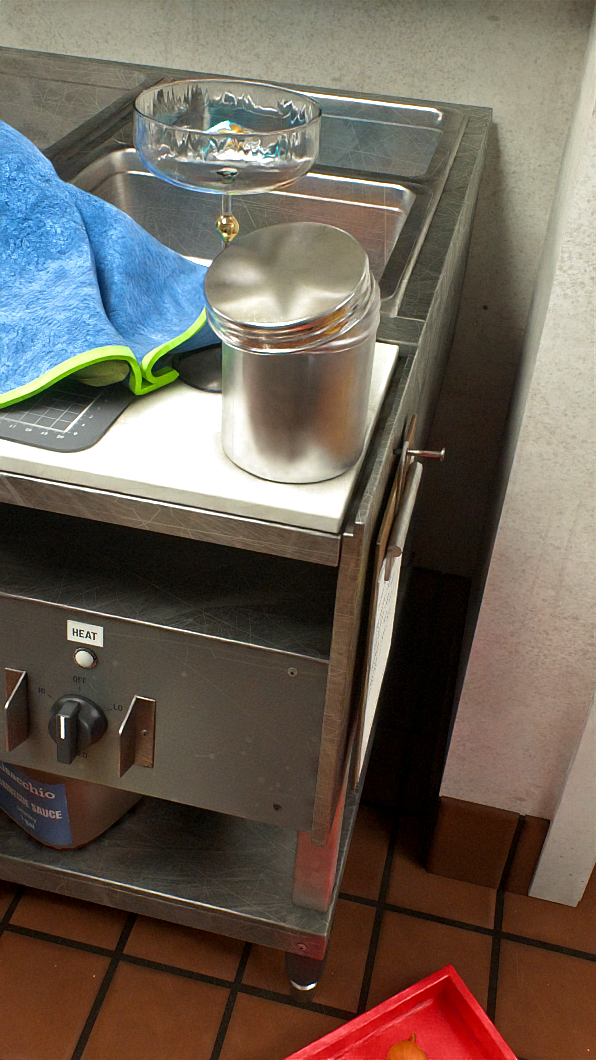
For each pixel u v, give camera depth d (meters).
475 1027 1.169
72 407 0.599
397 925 1.291
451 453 1.486
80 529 0.740
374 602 0.612
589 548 0.999
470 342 1.374
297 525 0.543
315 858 1.015
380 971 1.242
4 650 0.707
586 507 0.972
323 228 0.526
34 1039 1.156
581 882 1.292
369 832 1.400
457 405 1.436
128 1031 1.168
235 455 0.558
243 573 0.711
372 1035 1.170
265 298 0.496
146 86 1.129
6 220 0.629
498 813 1.258
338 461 0.552
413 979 1.236
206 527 0.556
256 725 0.687
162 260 0.687
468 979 1.240
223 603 0.685
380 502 0.607
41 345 0.588
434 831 1.307
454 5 1.137
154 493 0.552
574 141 0.965
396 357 0.685
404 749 1.520
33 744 0.740
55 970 1.220
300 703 0.671
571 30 1.126
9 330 0.602
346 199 0.936
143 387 0.615
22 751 0.745
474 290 1.329
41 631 0.692
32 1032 1.162
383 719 1.565
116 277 0.653
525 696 1.138
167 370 0.624
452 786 1.258
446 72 1.180
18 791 1.072
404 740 1.534
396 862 1.364
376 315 0.522
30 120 1.232
